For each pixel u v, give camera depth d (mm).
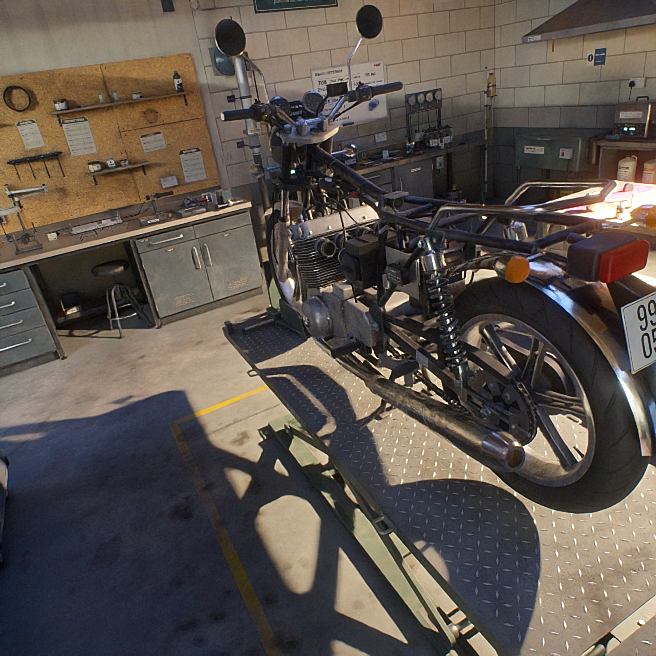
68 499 2668
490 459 1162
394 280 1478
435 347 1932
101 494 2667
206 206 4542
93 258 4825
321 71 5231
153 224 4182
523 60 5832
